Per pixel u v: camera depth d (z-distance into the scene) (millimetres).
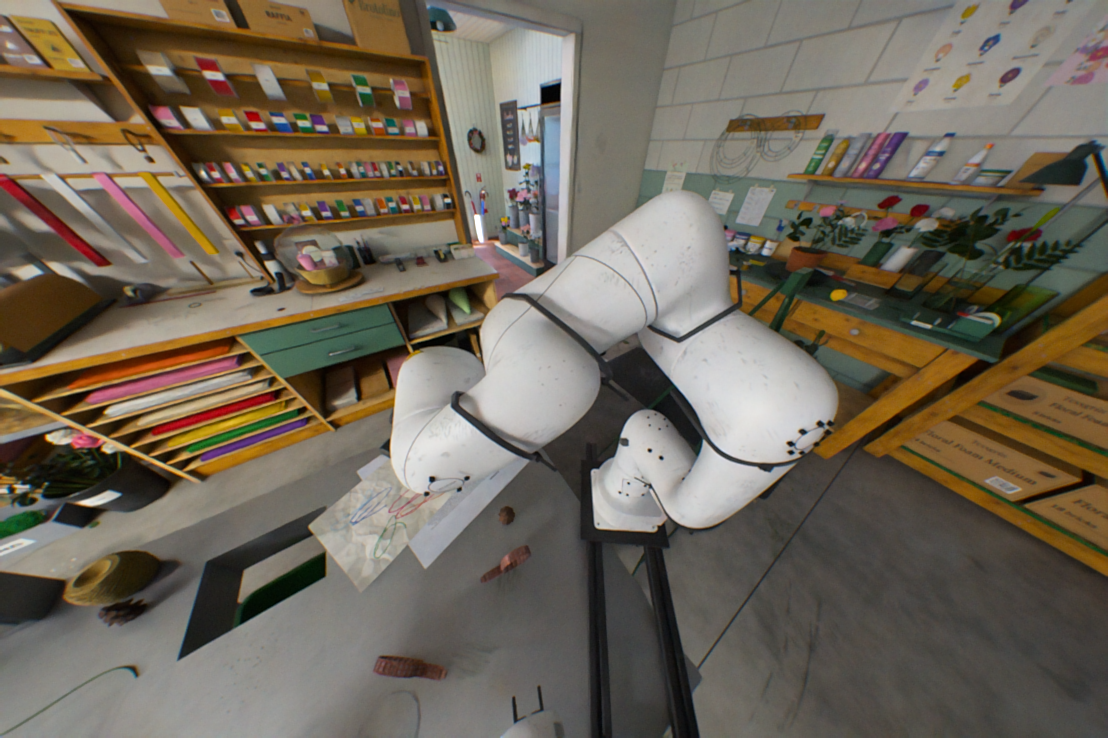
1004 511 1373
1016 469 1300
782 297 1544
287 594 720
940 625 1093
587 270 167
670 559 1256
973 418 1345
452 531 540
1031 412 1219
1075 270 1174
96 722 358
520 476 633
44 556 1234
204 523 546
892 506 1458
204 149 1246
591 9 1728
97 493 1245
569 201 2413
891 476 1593
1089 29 998
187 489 1480
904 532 1359
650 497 489
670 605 435
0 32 872
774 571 1226
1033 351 1129
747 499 222
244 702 372
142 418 1253
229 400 1368
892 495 1505
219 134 1171
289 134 1273
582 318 170
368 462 656
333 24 1249
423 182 1761
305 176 1464
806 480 1567
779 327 469
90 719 360
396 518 557
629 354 2487
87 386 1077
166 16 1039
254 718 362
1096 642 1060
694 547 1295
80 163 1114
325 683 386
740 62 1807
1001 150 1209
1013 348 1344
